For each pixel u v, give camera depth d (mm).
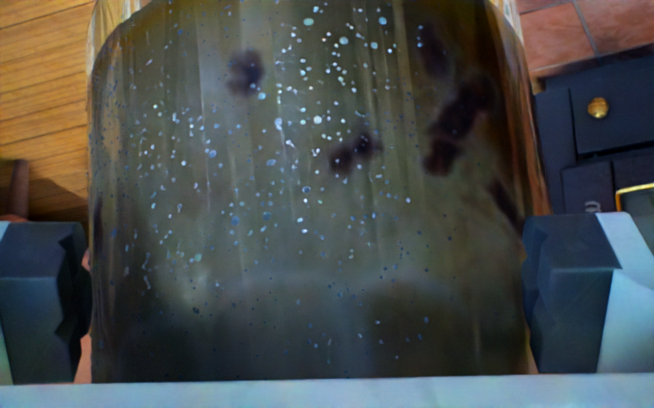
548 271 136
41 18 1582
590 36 1639
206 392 100
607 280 135
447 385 101
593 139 1659
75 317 143
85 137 1974
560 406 97
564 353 141
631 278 132
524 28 1611
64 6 1553
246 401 98
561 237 141
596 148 1652
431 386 101
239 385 101
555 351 141
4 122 1912
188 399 98
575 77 1739
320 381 102
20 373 140
